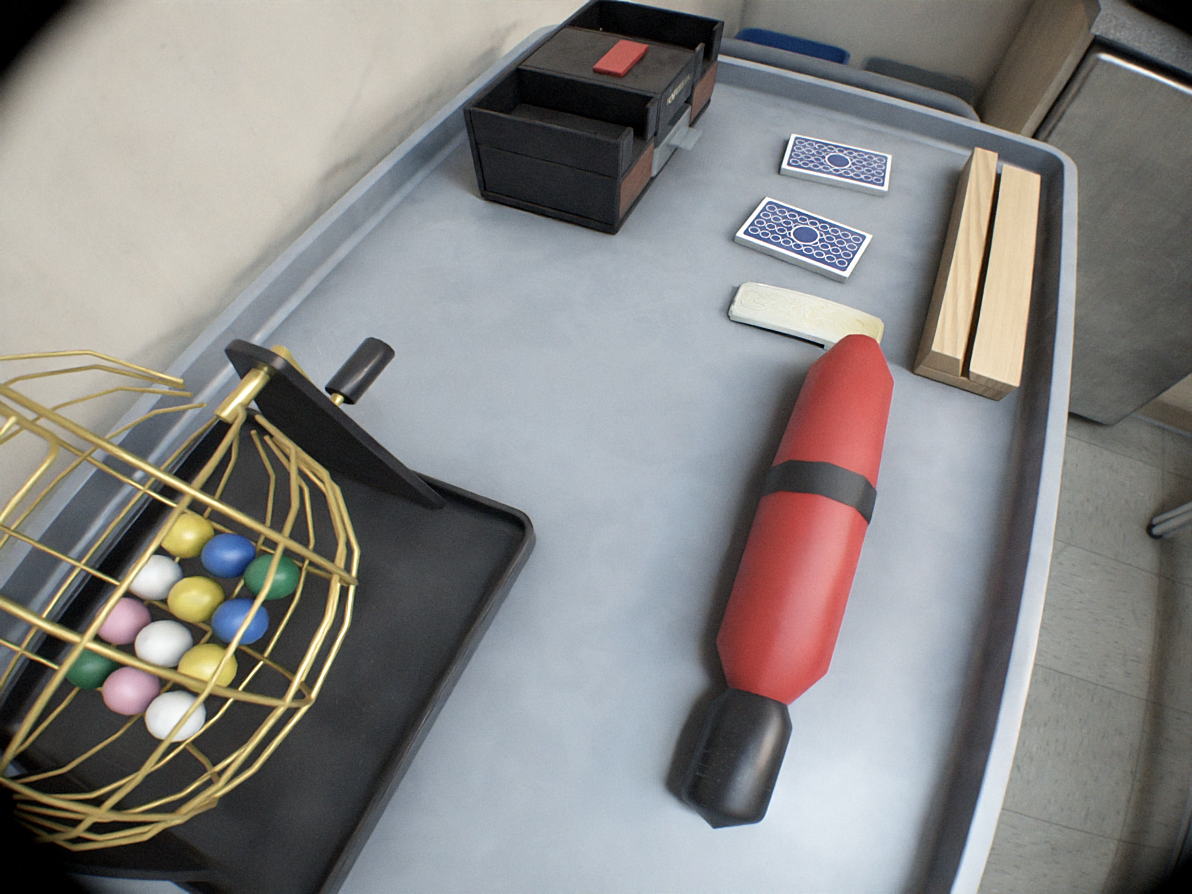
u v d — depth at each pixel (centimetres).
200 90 34.6
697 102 50.2
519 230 46.3
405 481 30.0
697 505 35.6
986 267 44.4
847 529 29.7
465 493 33.0
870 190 49.3
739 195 49.0
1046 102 86.8
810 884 26.2
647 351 41.0
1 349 30.1
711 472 36.6
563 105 44.4
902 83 55.8
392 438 37.2
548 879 26.2
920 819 27.6
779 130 53.7
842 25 136.2
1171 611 119.3
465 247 45.3
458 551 33.2
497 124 40.3
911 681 31.0
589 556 33.9
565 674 30.8
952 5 122.6
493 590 30.5
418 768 28.4
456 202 47.7
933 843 26.9
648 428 38.0
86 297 33.9
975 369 38.3
